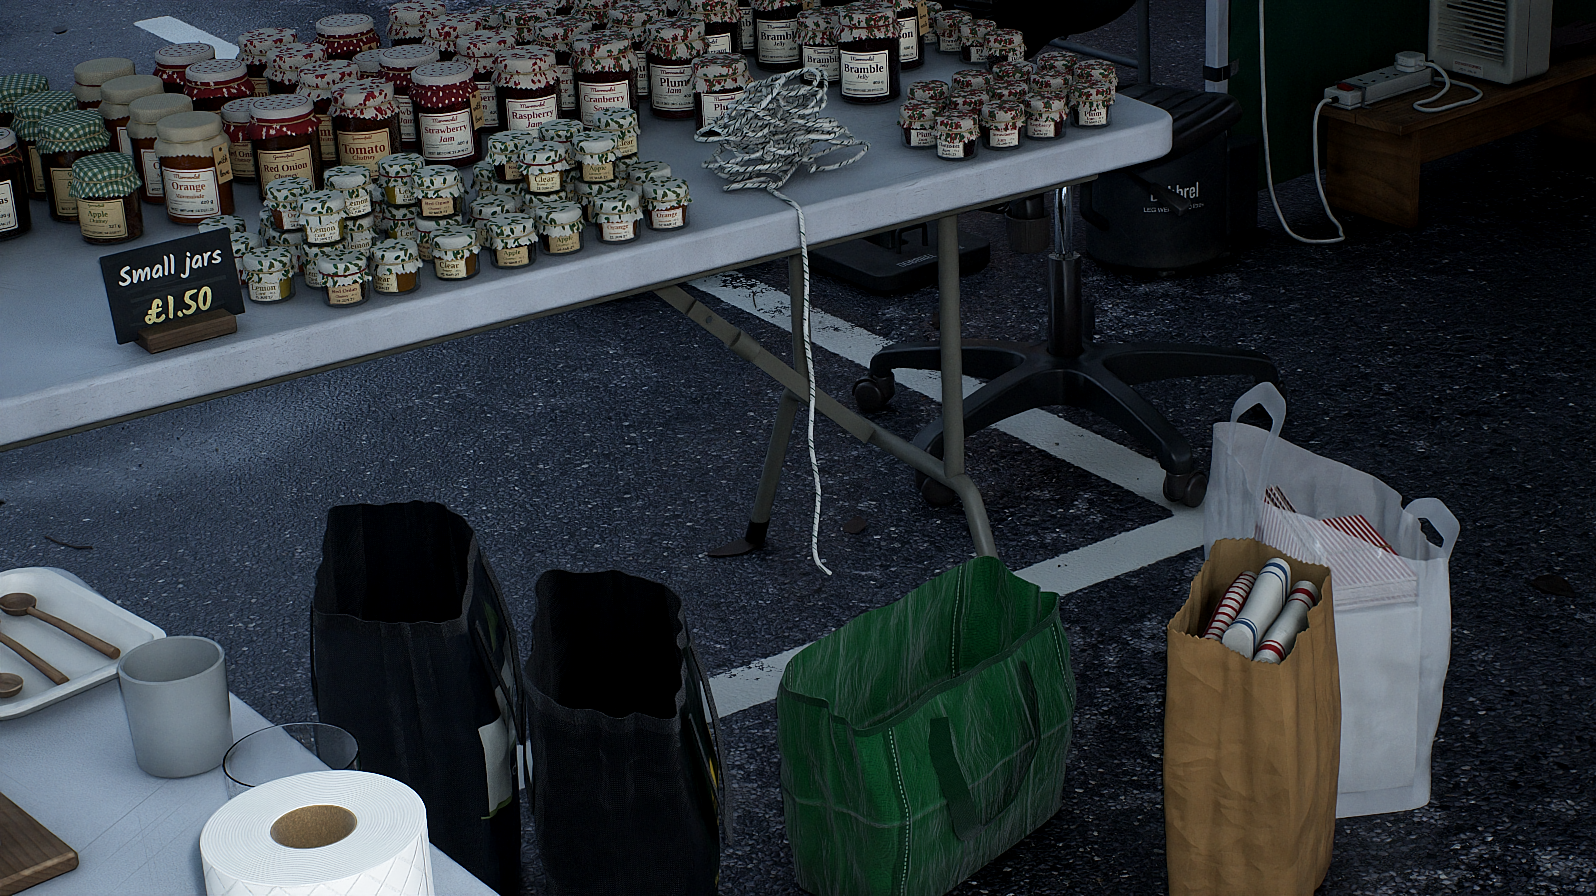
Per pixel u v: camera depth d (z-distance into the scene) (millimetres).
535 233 2950
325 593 2972
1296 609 2988
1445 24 5219
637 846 2739
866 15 3300
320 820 1430
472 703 2884
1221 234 4939
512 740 3076
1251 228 5048
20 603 2189
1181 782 2948
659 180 2965
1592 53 5317
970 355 4290
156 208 3109
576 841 2743
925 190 3079
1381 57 5259
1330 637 3033
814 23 3388
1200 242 4897
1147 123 3222
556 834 2736
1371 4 5203
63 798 1922
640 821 2730
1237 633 2891
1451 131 5206
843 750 3025
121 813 1900
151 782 1937
